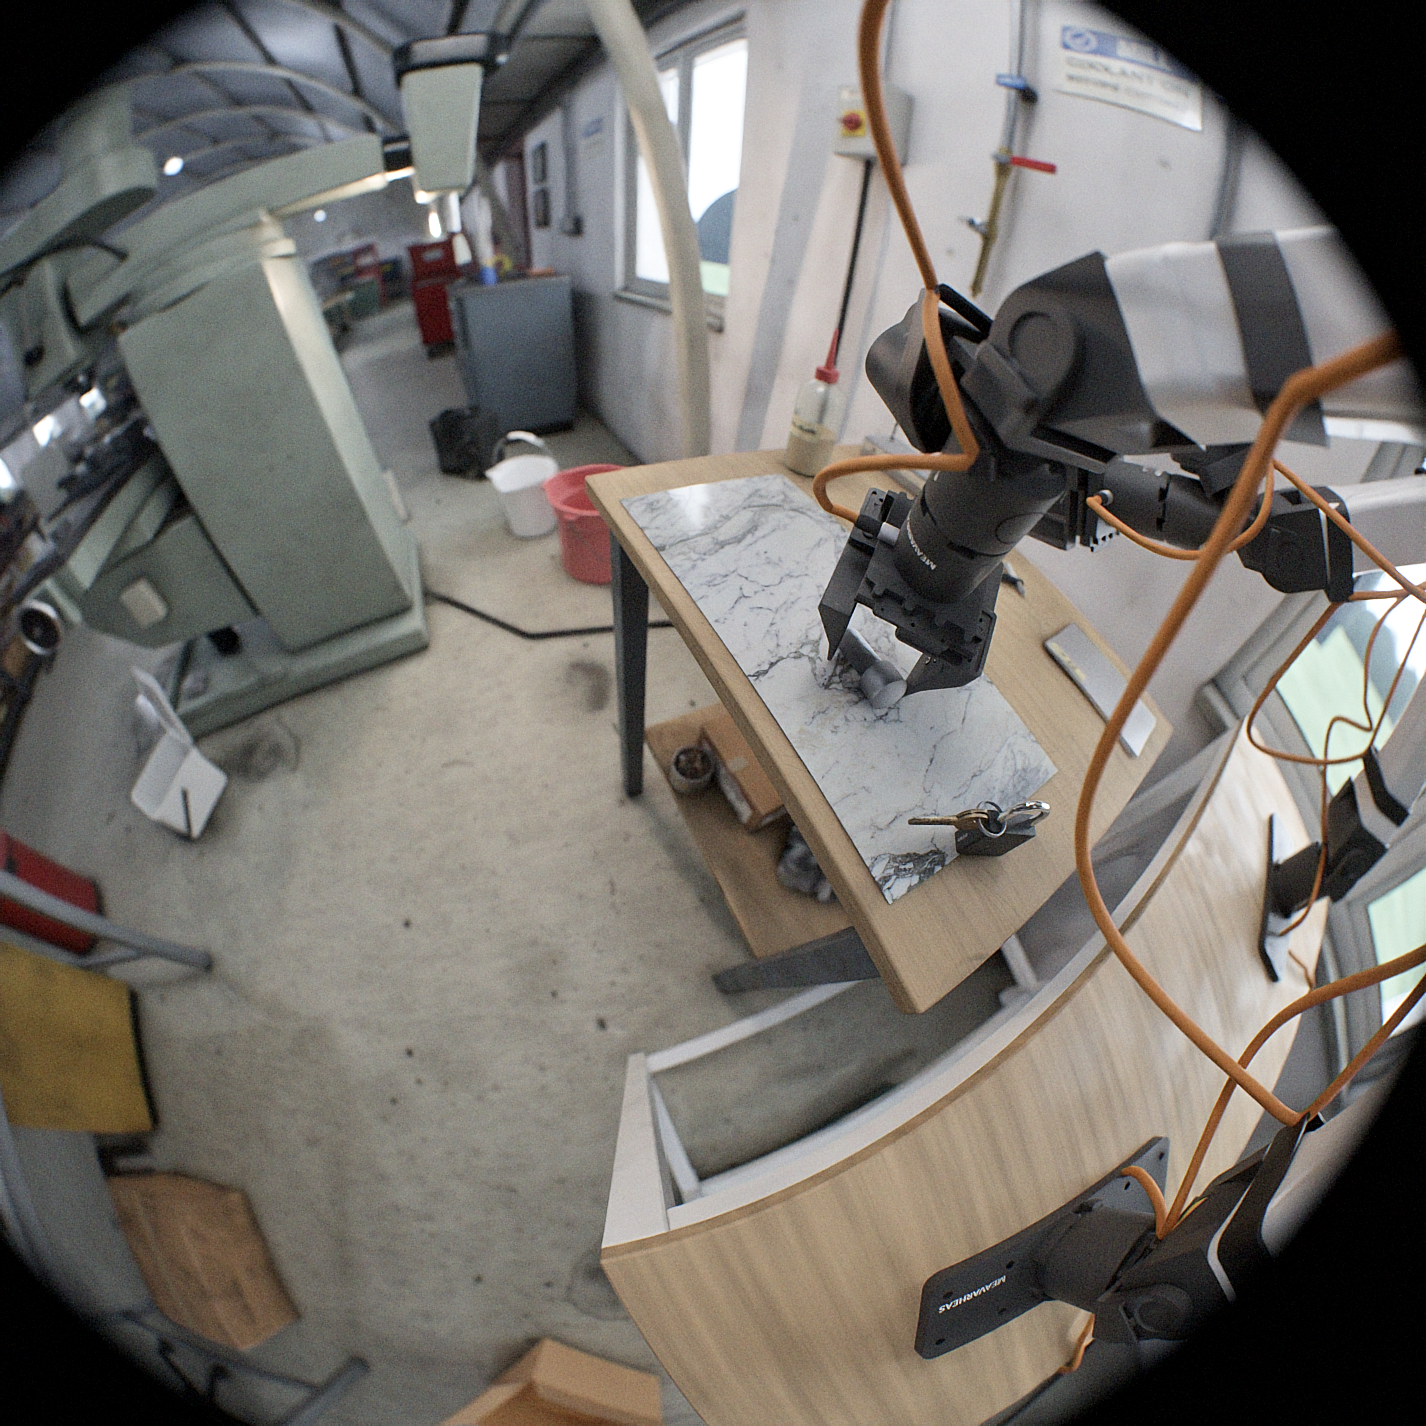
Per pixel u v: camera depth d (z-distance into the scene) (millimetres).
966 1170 121
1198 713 383
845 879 256
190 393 568
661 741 941
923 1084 630
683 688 1326
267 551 972
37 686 1291
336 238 7425
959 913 238
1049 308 78
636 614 638
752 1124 708
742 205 771
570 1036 820
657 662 1378
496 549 1684
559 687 1321
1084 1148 107
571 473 1462
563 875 1024
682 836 1083
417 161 474
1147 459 354
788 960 441
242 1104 597
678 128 759
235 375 607
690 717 974
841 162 477
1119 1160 91
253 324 545
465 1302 396
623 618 635
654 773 1176
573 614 1485
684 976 900
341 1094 680
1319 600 162
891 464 165
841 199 548
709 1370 62
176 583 902
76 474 570
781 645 355
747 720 321
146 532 699
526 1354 308
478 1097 726
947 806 278
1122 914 212
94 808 972
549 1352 303
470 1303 397
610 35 258
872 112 52
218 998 744
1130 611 470
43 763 1031
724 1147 679
